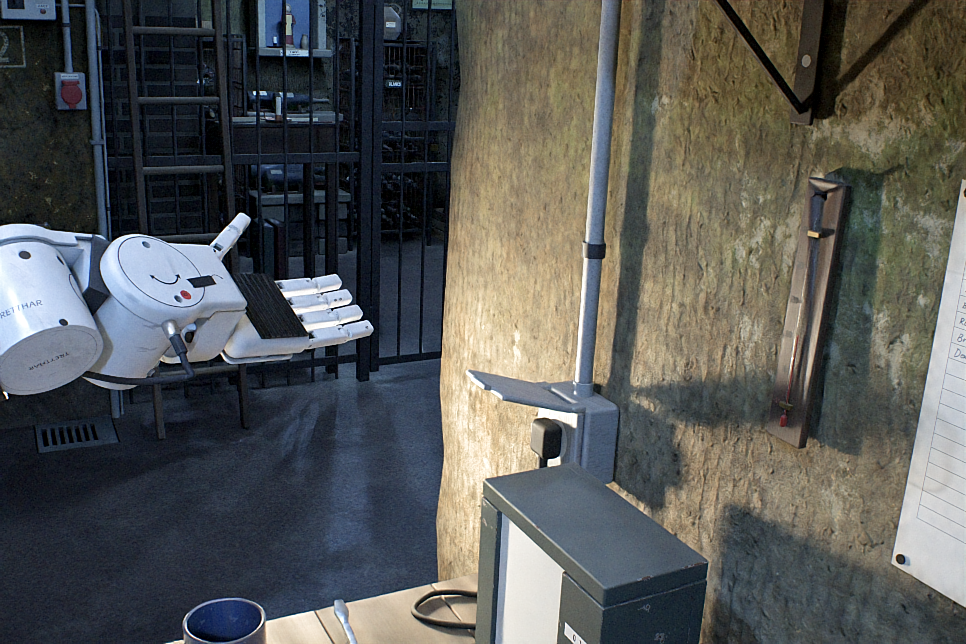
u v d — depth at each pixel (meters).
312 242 4.120
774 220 0.815
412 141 6.982
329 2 6.837
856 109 0.724
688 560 0.817
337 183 4.099
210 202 4.336
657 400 0.989
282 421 3.907
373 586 2.764
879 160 0.710
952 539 0.678
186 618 0.923
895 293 0.708
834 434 0.776
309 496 3.285
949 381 0.670
